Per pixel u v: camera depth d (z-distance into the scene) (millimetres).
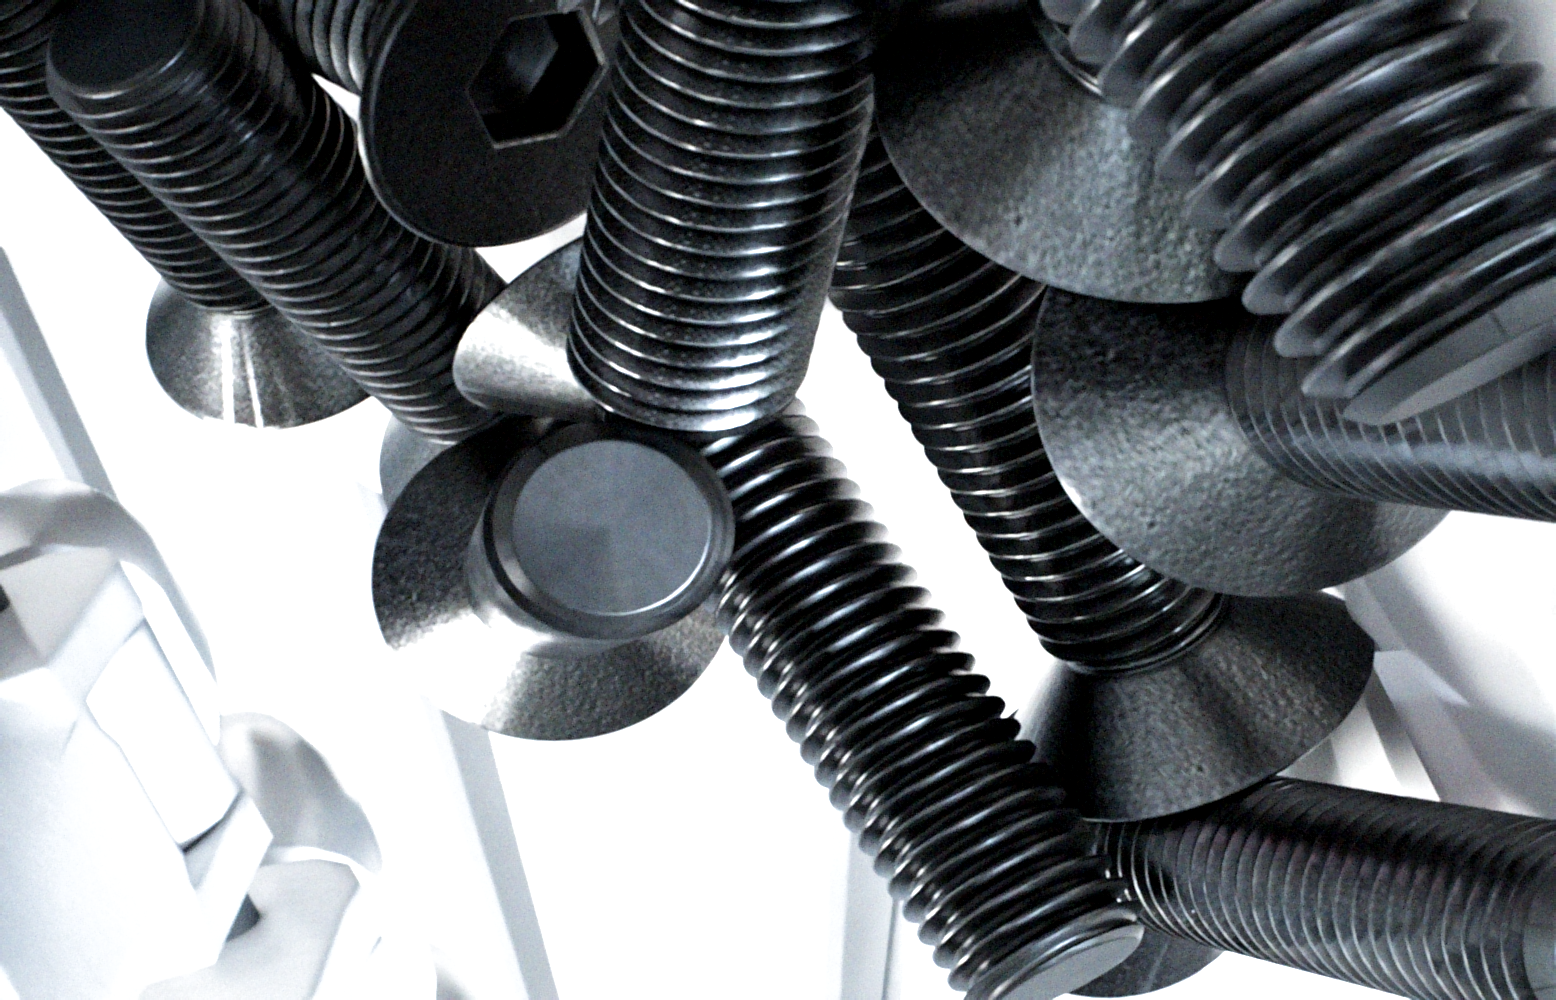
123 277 247
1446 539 175
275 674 407
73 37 173
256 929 133
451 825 420
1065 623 187
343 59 179
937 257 169
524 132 178
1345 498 145
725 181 141
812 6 134
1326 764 208
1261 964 221
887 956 392
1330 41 93
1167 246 135
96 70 172
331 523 329
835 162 143
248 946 131
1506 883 159
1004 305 172
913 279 170
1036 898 181
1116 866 195
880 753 184
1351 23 93
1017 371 173
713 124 139
